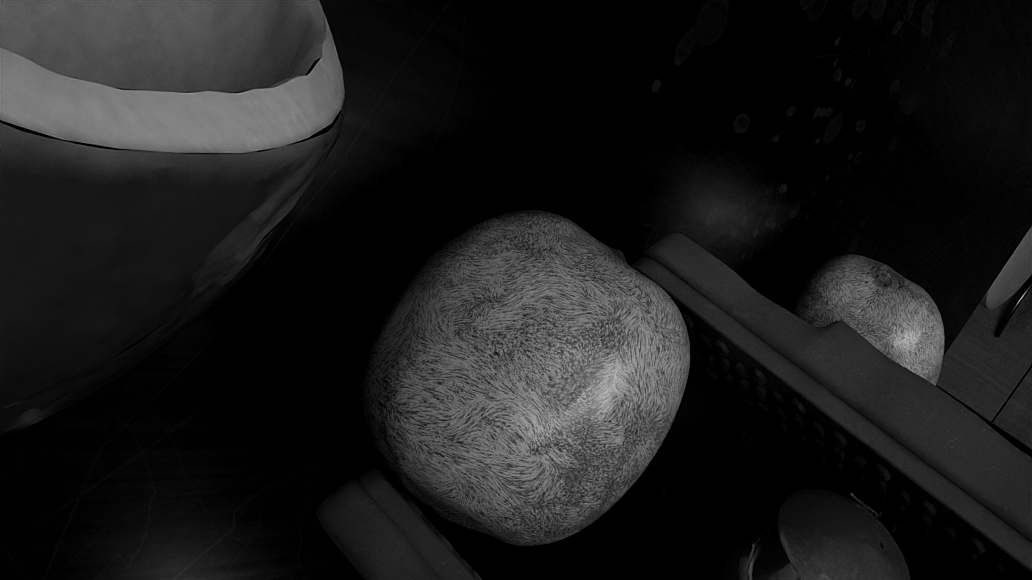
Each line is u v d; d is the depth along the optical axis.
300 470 0.159
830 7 0.200
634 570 0.308
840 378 0.140
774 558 0.366
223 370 0.134
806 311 0.256
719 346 0.151
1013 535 0.125
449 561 0.133
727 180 0.209
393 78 0.128
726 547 0.331
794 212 0.244
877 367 0.141
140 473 0.134
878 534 0.317
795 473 0.383
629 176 0.181
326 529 0.140
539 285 0.134
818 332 0.146
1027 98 0.330
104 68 0.070
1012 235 0.424
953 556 0.138
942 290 0.390
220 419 0.139
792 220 0.245
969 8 0.252
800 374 0.143
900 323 0.247
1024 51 0.301
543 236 0.140
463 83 0.137
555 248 0.138
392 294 0.151
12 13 0.070
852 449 0.140
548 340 0.132
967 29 0.259
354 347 0.152
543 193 0.165
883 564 0.308
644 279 0.143
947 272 0.380
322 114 0.052
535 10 0.139
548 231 0.141
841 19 0.206
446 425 0.131
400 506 0.139
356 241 0.139
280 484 0.157
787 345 0.145
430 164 0.141
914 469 0.132
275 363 0.141
